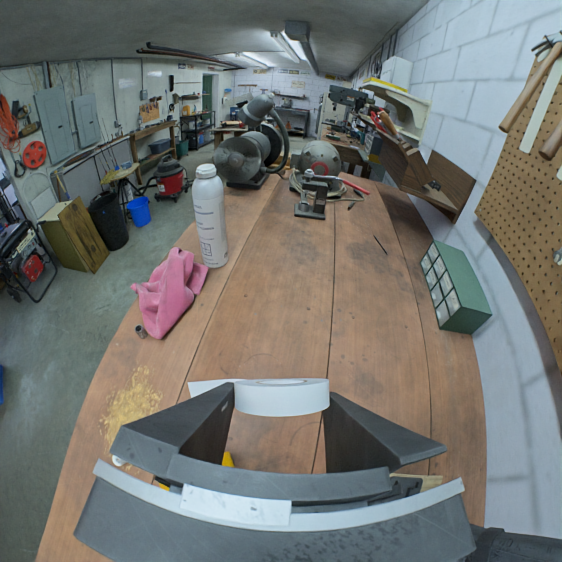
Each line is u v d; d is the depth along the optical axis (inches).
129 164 74.75
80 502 5.00
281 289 19.82
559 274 6.48
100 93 55.81
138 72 69.96
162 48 54.30
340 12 28.88
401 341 17.09
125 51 45.01
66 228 46.82
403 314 19.06
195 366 14.44
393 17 22.98
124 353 14.04
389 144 25.93
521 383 8.92
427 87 25.70
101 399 11.14
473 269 19.61
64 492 4.90
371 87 31.29
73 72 32.48
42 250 69.11
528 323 9.91
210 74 147.65
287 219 27.40
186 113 136.14
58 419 28.77
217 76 156.62
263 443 11.45
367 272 22.35
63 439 25.89
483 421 11.20
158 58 75.60
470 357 15.91
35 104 25.85
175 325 16.39
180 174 90.37
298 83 179.95
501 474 6.26
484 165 16.05
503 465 6.63
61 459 21.98
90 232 58.47
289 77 175.22
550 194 6.64
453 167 22.60
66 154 55.14
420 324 18.40
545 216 7.64
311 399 3.92
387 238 27.25
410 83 33.07
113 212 61.83
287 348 16.15
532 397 7.15
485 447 9.40
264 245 23.60
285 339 16.63
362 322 18.17
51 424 26.82
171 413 2.40
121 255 70.28
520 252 11.17
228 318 17.38
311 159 28.90
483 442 9.80
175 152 135.38
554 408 4.68
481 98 12.38
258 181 32.75
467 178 19.55
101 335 48.66
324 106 125.88
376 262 23.61
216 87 167.73
